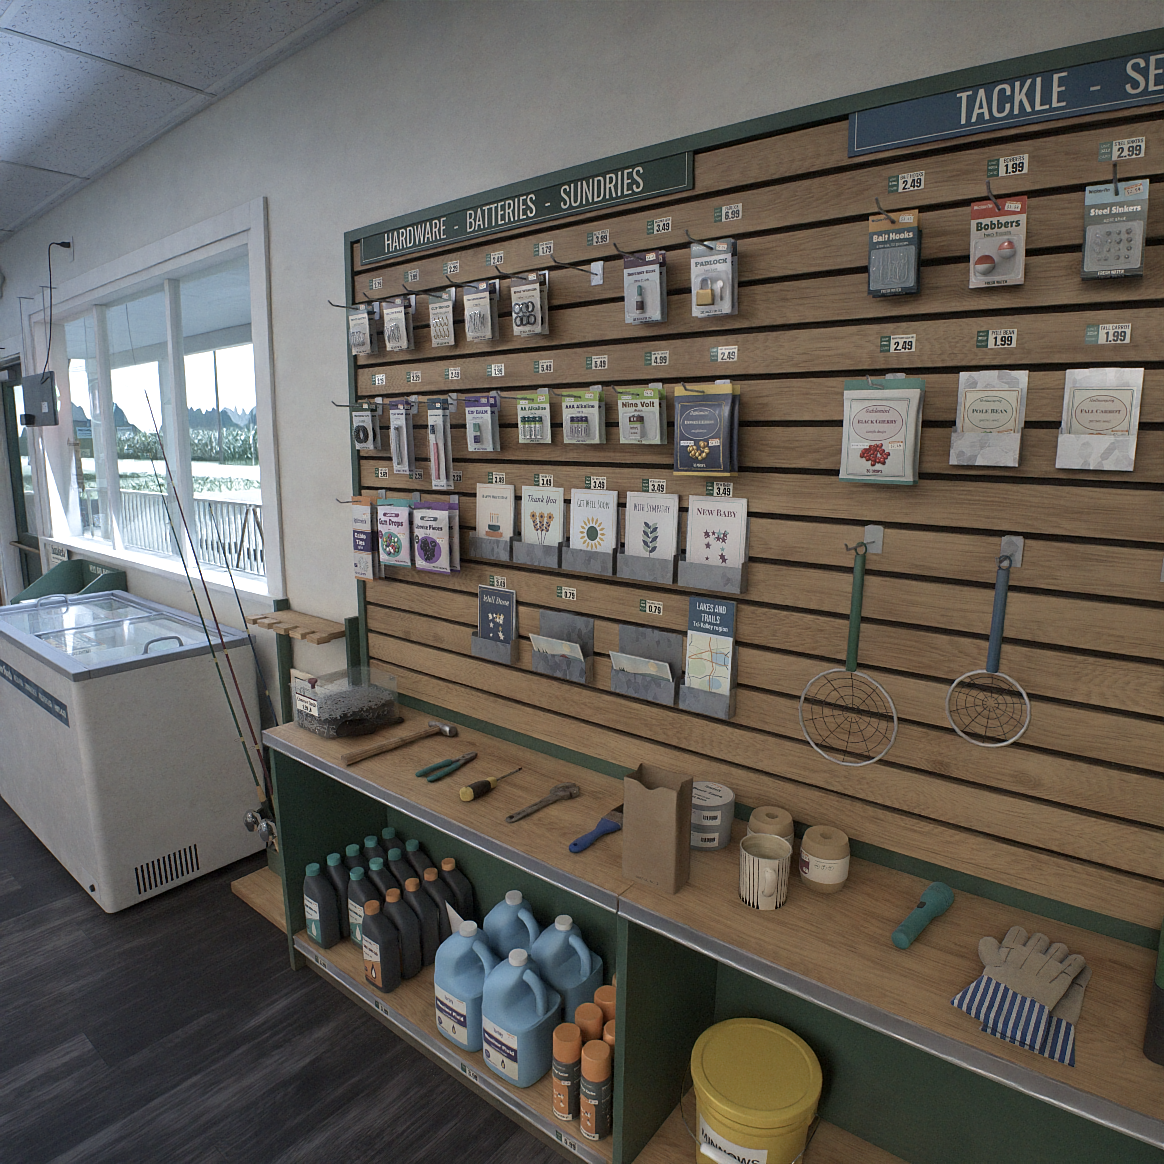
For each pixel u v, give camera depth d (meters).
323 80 2.071
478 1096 1.709
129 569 3.415
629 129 1.492
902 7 1.151
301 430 2.362
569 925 1.744
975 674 1.206
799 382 1.321
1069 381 1.065
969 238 1.120
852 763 1.275
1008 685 1.177
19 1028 1.836
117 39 2.008
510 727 1.904
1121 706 1.081
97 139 2.709
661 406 1.459
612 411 1.577
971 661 1.207
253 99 2.300
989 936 1.155
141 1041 1.826
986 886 1.254
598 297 1.558
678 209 1.416
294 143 2.193
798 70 1.269
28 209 3.503
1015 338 1.102
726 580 1.433
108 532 10.299
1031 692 1.157
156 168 2.763
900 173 1.166
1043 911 1.200
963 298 1.139
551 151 1.619
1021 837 1.192
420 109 1.848
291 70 2.158
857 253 1.227
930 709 1.258
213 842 2.538
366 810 2.271
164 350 8.375
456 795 1.640
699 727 1.553
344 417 2.211
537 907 1.966
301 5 1.889
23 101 2.353
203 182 2.553
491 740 1.949
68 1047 1.788
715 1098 1.298
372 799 2.285
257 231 2.347
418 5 1.804
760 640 1.440
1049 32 1.035
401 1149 1.562
